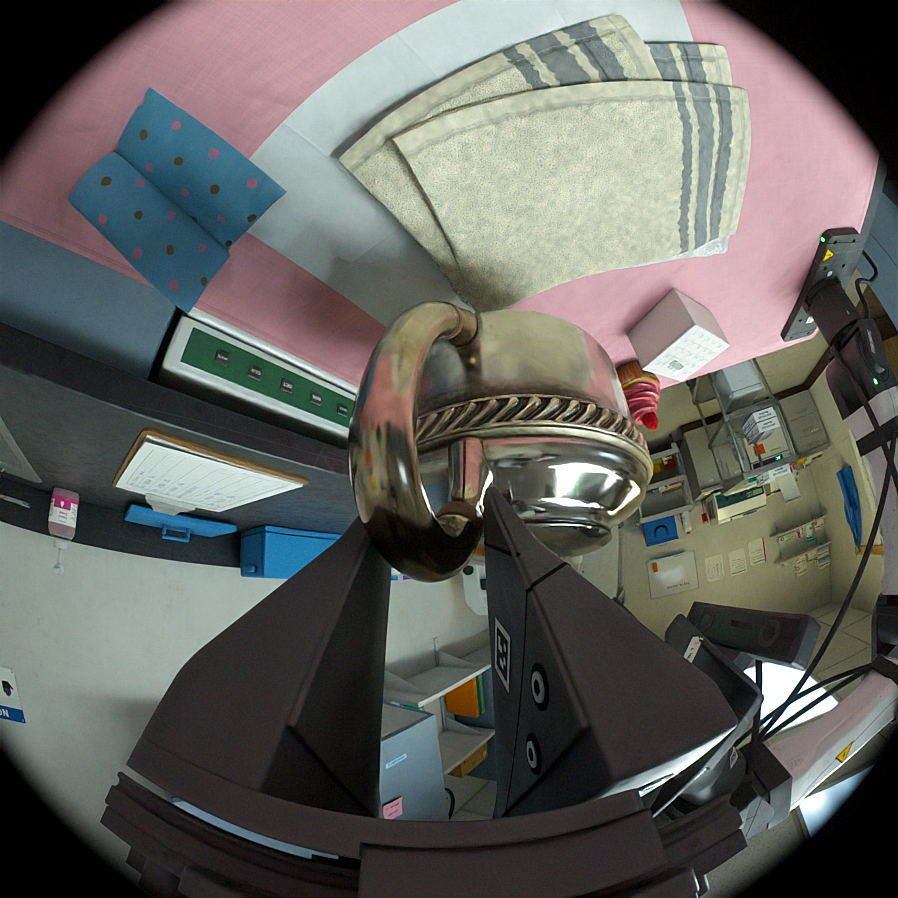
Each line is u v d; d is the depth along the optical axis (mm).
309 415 412
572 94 79
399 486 59
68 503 351
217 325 317
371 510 59
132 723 345
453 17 50
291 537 735
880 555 819
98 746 226
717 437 1583
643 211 138
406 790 601
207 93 60
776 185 93
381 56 70
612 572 2527
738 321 253
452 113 94
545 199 140
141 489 373
